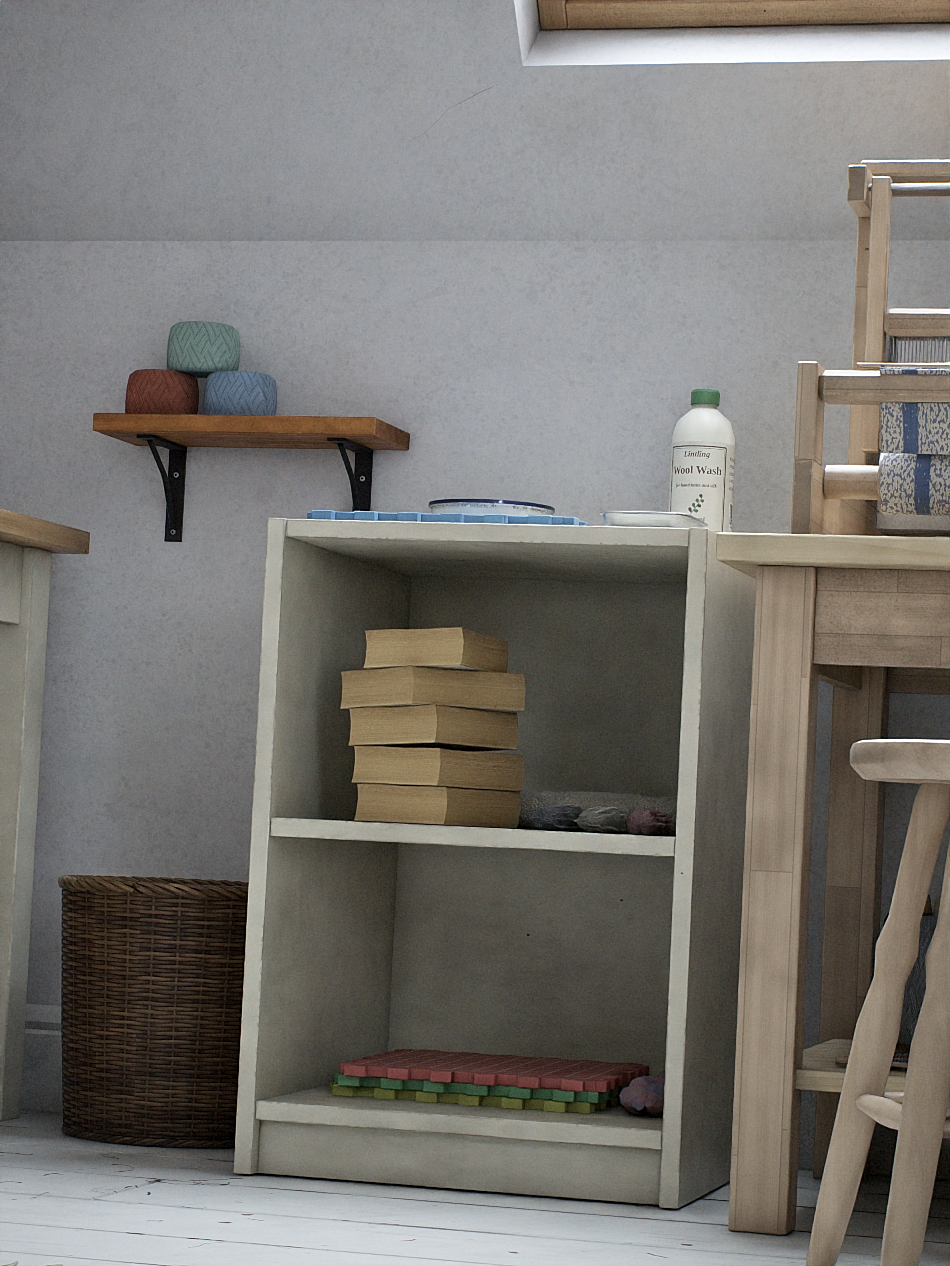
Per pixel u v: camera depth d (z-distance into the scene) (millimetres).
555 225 3872
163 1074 3597
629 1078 3530
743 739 3512
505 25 3726
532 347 3883
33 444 4044
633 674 3788
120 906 3608
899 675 3641
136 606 3993
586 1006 3775
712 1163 3412
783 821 3103
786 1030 3088
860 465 3451
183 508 3984
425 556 3562
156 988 3597
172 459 3989
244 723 3945
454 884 3827
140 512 4000
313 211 3940
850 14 3715
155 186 3972
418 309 3924
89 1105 3635
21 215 4045
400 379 3924
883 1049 2750
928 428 3110
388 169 3879
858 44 3683
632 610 3794
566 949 3786
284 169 3914
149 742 3976
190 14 3815
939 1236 3134
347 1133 3351
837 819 3623
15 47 3899
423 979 3829
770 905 3101
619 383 3851
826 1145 3601
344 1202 3174
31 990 3993
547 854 3800
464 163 3850
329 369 3948
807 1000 3741
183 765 3962
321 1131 3358
